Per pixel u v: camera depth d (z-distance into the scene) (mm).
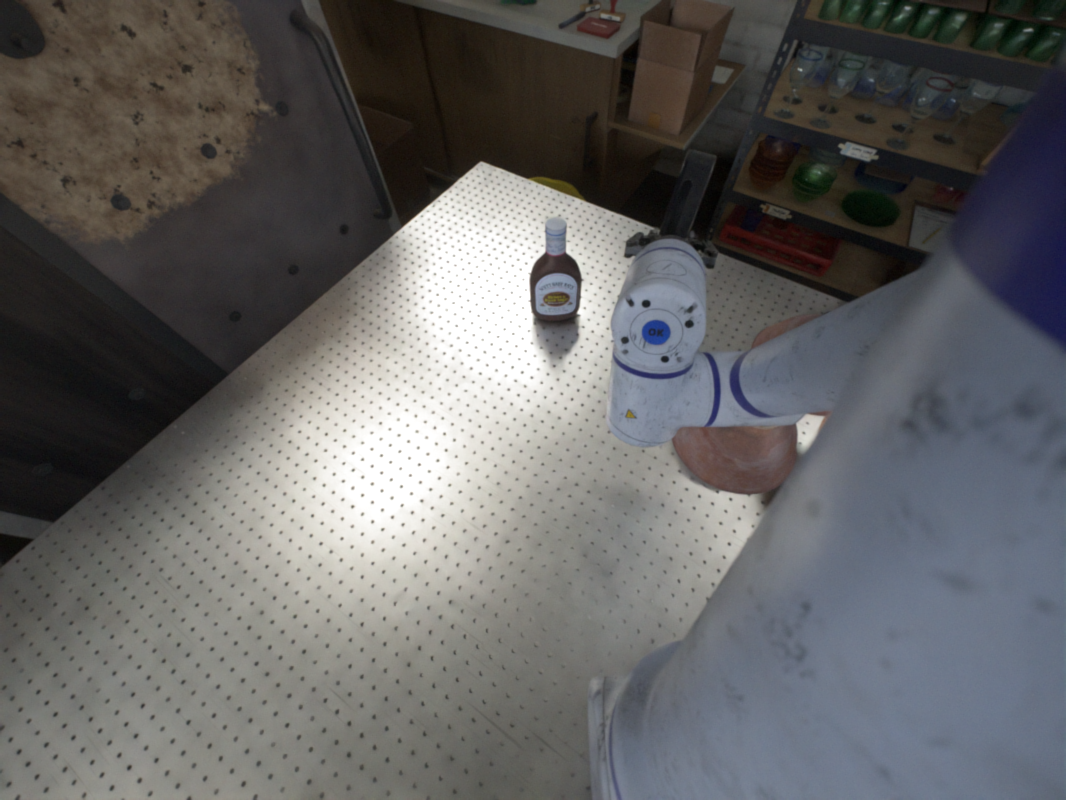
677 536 727
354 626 666
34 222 729
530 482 778
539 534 732
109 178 786
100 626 671
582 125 1714
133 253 868
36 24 637
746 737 151
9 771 583
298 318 983
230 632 664
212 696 623
